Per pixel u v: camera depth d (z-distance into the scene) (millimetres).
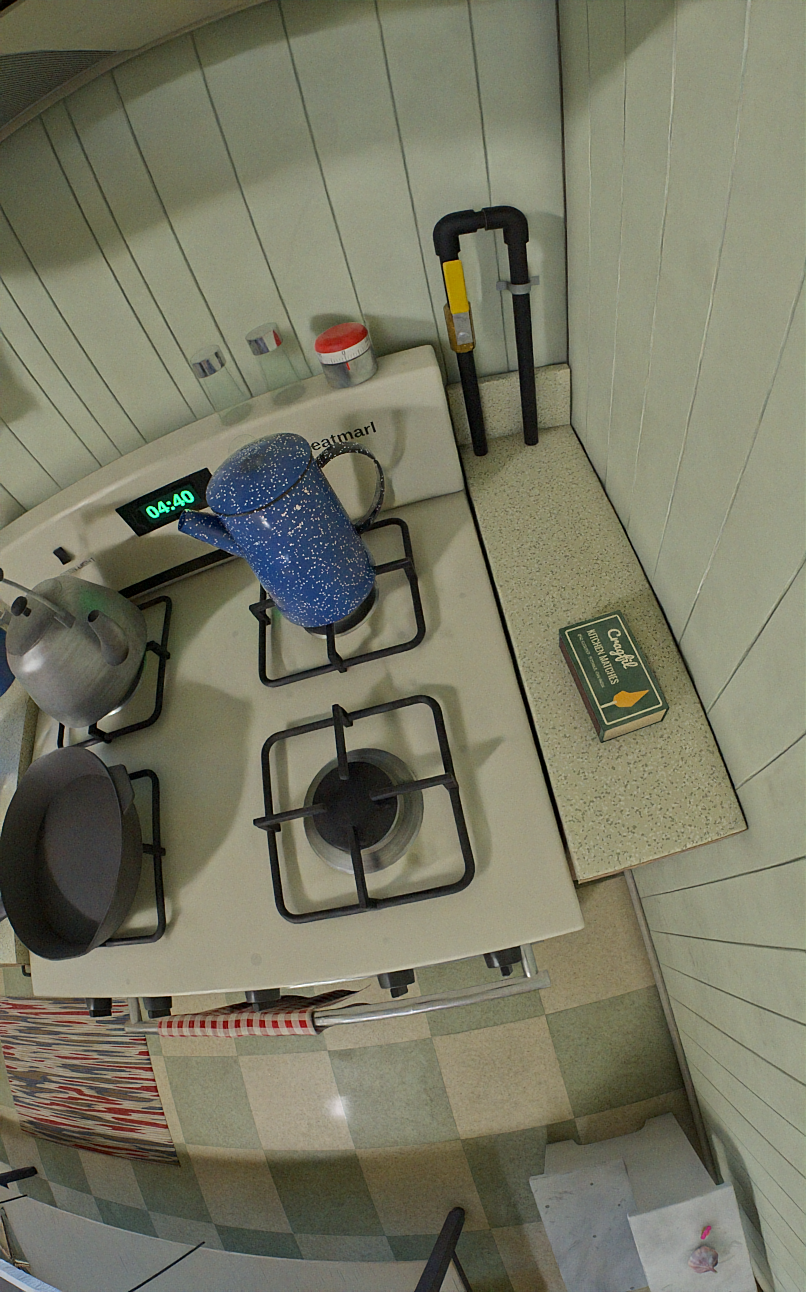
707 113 167
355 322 467
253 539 433
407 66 233
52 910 437
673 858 807
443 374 608
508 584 599
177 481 520
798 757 358
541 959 1249
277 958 464
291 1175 998
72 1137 958
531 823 510
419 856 502
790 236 179
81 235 262
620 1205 784
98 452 515
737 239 218
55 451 477
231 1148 1022
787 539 301
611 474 614
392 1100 1105
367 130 292
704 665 500
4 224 190
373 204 374
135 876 444
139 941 454
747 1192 662
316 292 452
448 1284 711
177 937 472
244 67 179
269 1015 554
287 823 521
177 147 231
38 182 175
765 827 441
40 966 448
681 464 417
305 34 167
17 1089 1002
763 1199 571
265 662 589
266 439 429
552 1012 1192
